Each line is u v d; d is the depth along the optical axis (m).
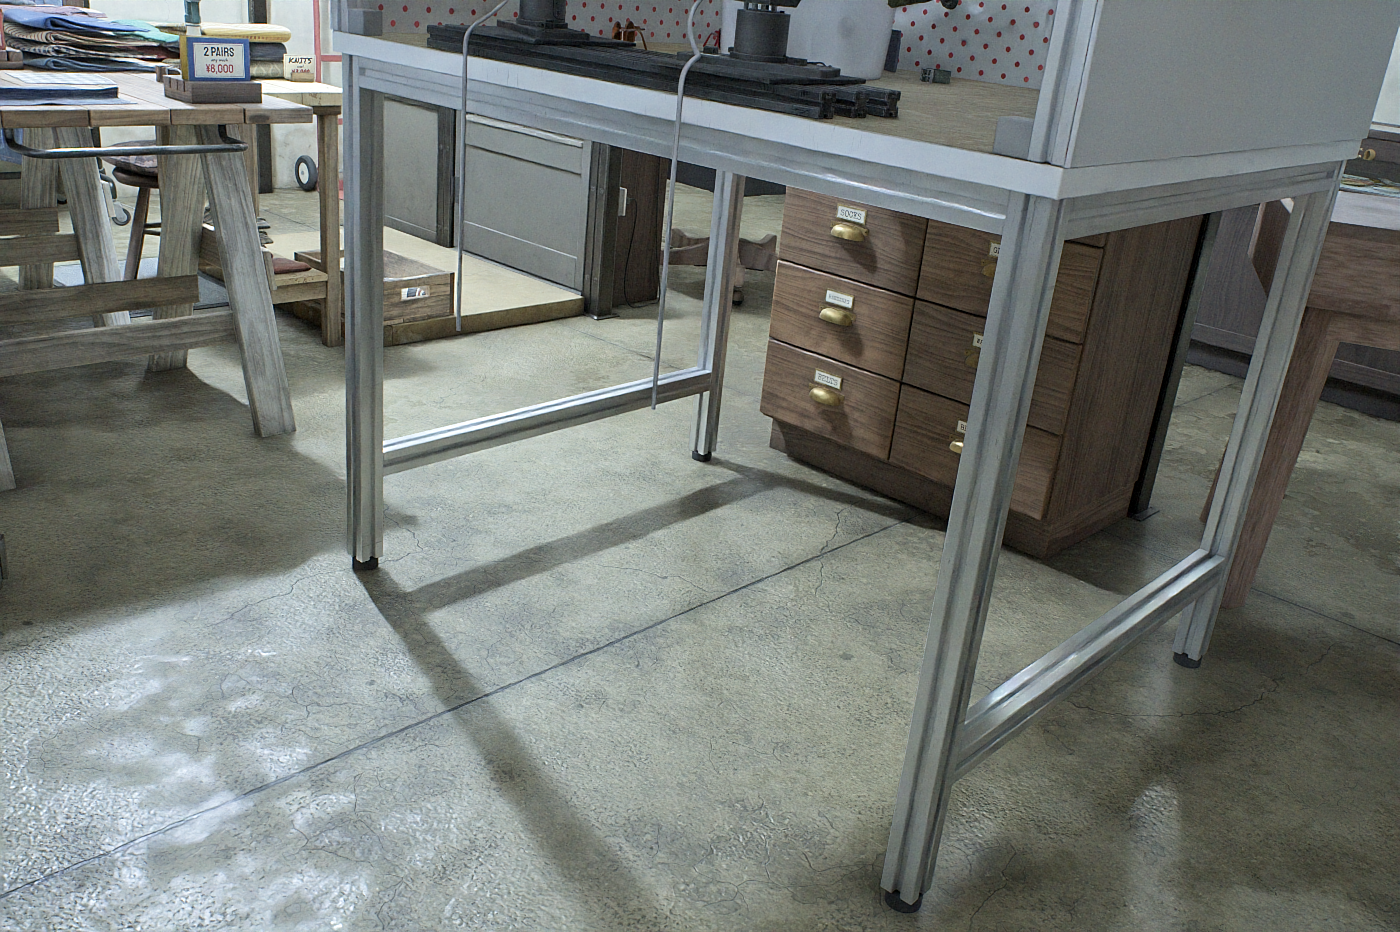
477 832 1.616
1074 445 2.486
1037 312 1.279
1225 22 1.346
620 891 1.539
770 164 1.442
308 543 2.328
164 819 1.582
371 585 2.201
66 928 1.398
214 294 3.783
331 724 1.805
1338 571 2.664
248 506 2.450
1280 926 1.595
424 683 1.927
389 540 2.371
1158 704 2.079
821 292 2.755
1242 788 1.874
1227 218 3.921
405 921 1.458
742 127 1.433
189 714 1.794
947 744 1.457
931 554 2.546
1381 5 1.730
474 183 4.286
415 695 1.894
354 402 2.145
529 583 2.264
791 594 2.322
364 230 2.016
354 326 2.095
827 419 2.819
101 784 1.633
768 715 1.936
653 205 4.104
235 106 2.474
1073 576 2.513
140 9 4.788
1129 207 1.379
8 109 2.170
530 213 4.115
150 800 1.613
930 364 2.598
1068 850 1.697
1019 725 1.619
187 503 2.437
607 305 3.981
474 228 4.324
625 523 2.545
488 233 4.276
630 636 2.121
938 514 2.731
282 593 2.145
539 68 1.643
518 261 4.196
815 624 2.223
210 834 1.564
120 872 1.487
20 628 1.963
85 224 3.270
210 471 2.588
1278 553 2.723
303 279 3.296
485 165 4.224
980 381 1.309
